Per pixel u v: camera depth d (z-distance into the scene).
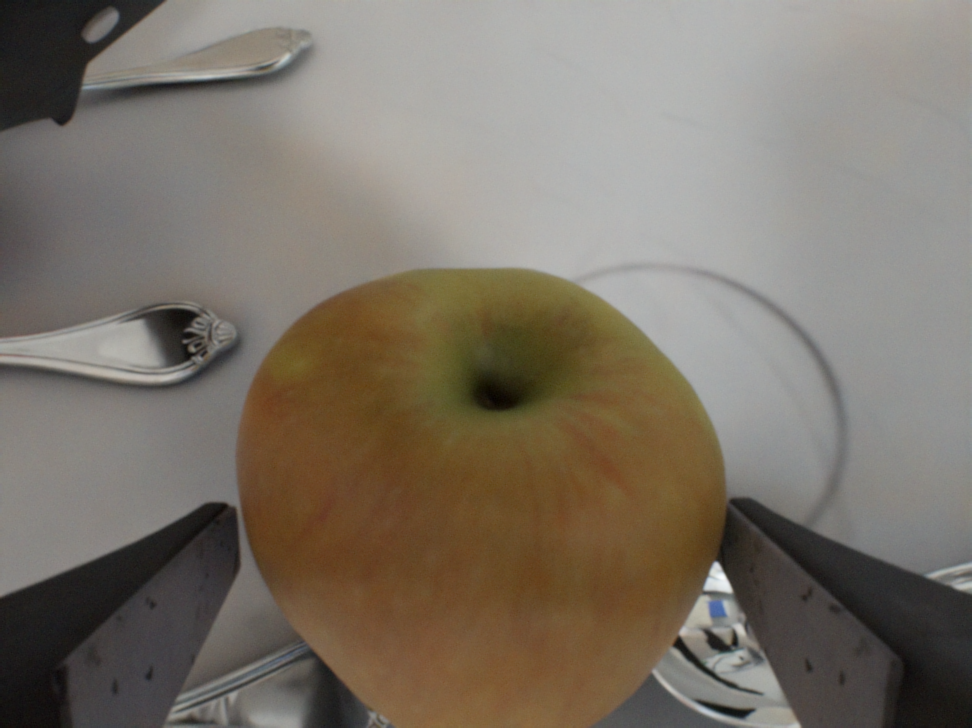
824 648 0.081
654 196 0.204
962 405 0.174
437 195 0.203
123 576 0.086
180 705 0.138
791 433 0.170
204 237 0.196
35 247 0.194
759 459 0.167
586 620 0.087
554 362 0.110
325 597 0.093
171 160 0.209
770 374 0.177
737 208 0.202
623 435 0.095
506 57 0.230
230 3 0.242
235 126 0.215
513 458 0.091
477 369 0.110
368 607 0.090
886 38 0.235
